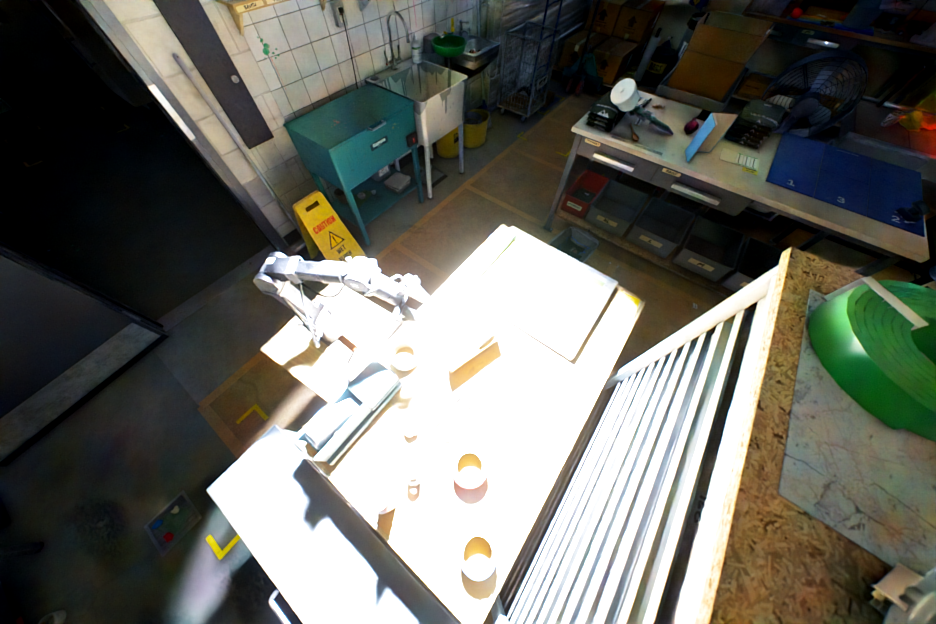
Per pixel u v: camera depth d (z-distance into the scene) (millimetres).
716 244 2273
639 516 520
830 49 2956
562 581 646
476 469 851
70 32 2846
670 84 2276
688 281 2334
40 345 1505
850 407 374
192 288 2231
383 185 2571
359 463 855
